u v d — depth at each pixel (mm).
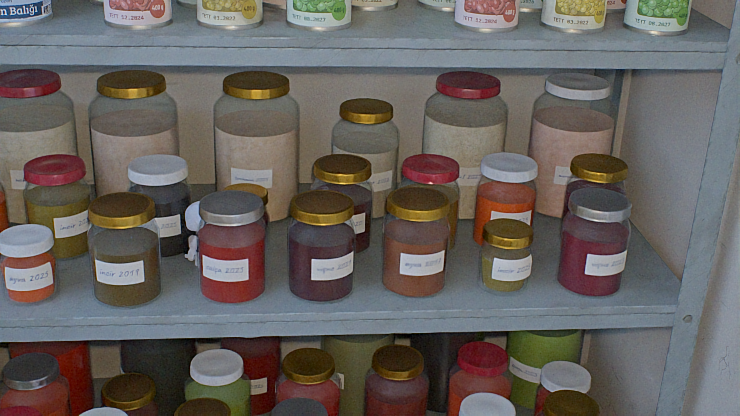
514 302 1231
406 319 1207
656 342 1467
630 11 1127
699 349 1321
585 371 1527
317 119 1534
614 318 1238
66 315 1162
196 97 1499
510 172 1304
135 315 1168
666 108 1423
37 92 1316
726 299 1243
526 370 1603
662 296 1260
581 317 1232
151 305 1191
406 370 1439
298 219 1172
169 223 1276
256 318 1184
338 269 1190
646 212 1501
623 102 1576
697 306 1240
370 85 1519
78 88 1473
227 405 1344
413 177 1298
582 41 1078
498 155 1363
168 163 1290
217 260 1167
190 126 1517
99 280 1165
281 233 1389
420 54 1065
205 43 1035
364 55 1059
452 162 1332
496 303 1227
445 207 1195
